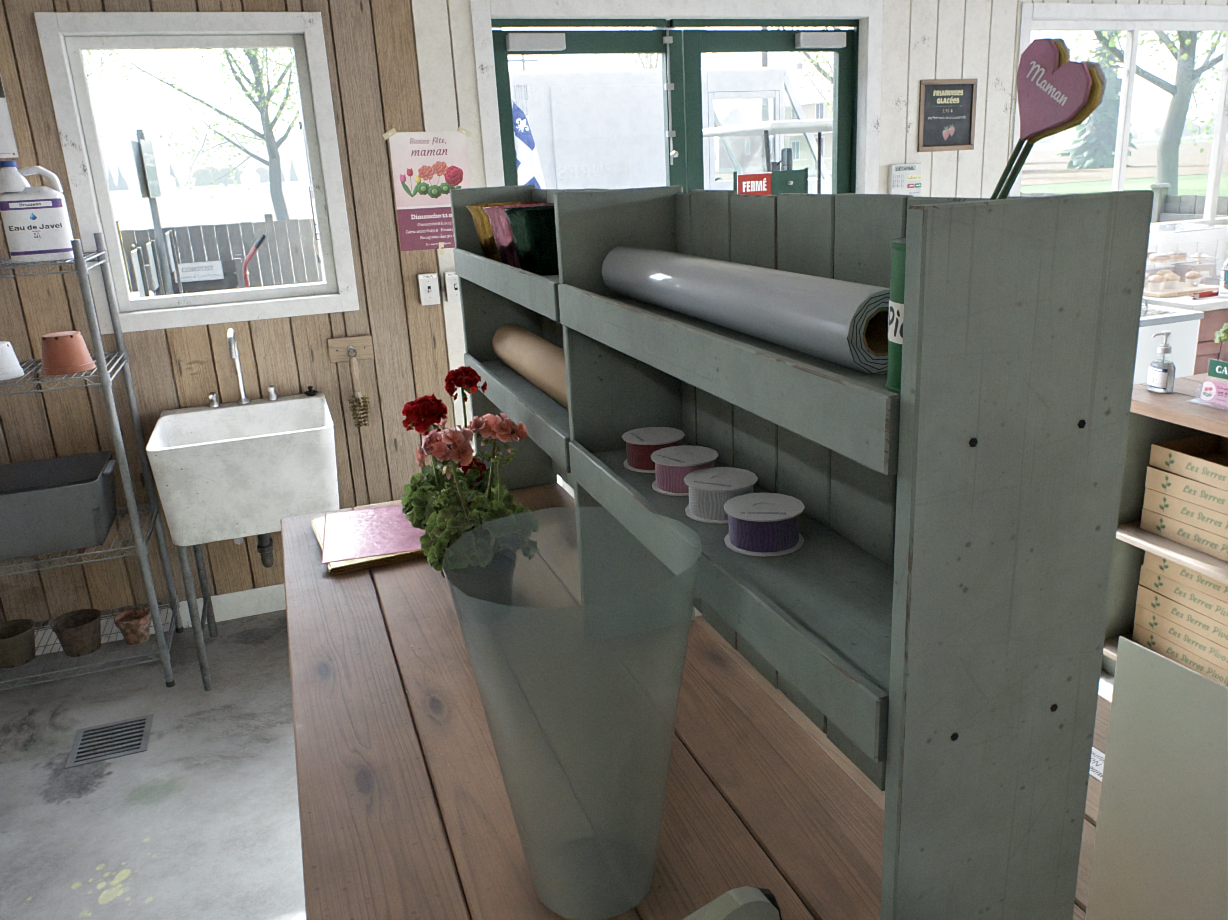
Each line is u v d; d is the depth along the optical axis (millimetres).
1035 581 673
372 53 3357
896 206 857
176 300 3392
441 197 3566
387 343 3640
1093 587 695
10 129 3046
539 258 1587
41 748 2904
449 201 3579
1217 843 868
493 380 1785
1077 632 702
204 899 2257
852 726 715
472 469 1643
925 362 590
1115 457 668
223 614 3687
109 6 3054
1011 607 671
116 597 3540
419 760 1183
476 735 1230
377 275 3562
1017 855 745
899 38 4044
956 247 576
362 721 1274
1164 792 911
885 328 790
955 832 713
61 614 3489
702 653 1406
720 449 1294
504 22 3541
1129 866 965
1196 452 2861
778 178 4130
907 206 842
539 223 1561
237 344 3455
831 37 3982
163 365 3388
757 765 1141
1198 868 890
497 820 1067
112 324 3268
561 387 1546
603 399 1354
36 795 2678
